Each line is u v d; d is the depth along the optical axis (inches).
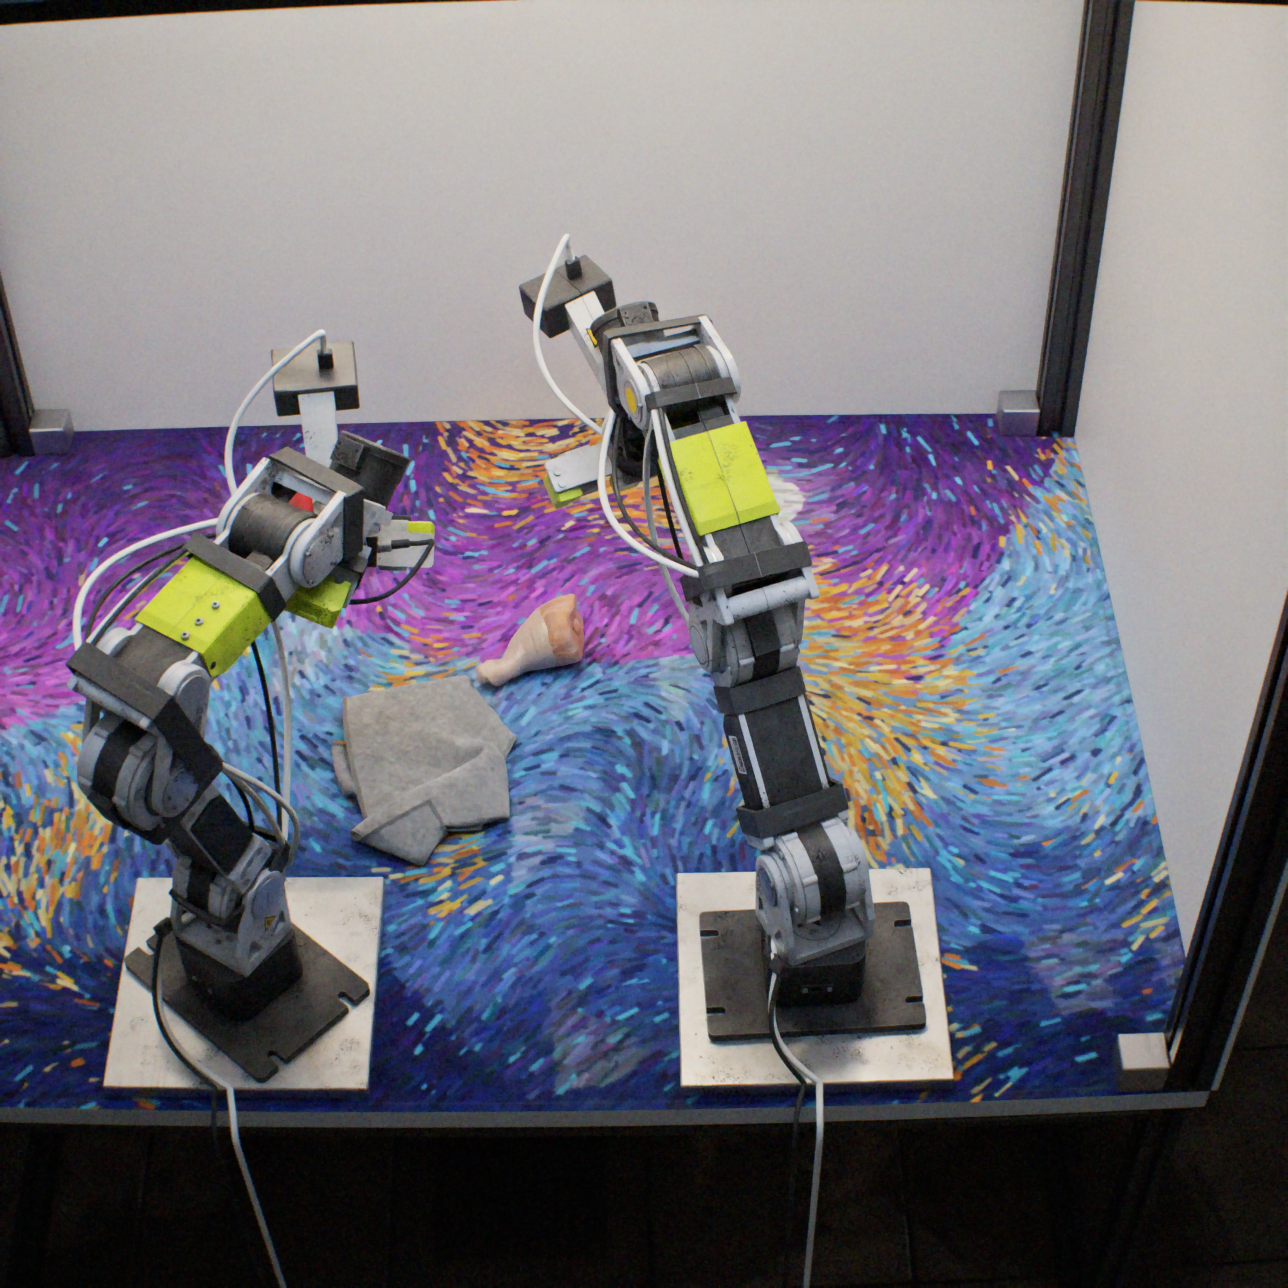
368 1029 70.76
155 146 82.52
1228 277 66.15
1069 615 84.91
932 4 79.00
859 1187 100.01
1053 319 87.83
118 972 72.99
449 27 79.28
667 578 71.18
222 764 63.23
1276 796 59.49
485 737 79.78
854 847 67.88
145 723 58.87
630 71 80.89
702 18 79.30
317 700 81.80
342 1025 70.86
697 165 84.03
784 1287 75.72
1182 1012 67.22
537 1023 71.74
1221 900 62.44
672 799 78.47
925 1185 100.05
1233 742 66.99
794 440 92.11
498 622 84.65
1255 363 63.45
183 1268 96.66
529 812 78.04
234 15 78.51
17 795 78.45
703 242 86.67
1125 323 81.39
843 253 87.19
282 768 79.45
